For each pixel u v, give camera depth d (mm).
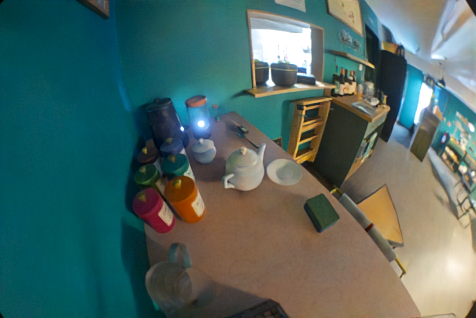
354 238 262
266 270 261
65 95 119
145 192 325
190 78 684
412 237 529
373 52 1261
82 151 181
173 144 476
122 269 164
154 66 561
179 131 607
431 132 798
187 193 317
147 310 135
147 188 336
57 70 74
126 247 222
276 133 1181
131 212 326
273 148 585
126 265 184
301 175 441
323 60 918
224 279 253
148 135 754
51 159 86
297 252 281
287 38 2096
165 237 338
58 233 63
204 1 429
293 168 477
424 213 590
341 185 1302
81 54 141
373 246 219
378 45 1061
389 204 848
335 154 1282
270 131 1140
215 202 421
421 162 1218
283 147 1320
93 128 236
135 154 520
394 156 1562
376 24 766
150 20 394
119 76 446
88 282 67
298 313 160
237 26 589
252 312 142
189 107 571
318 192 402
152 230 353
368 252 214
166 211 336
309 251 276
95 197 191
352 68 1128
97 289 73
